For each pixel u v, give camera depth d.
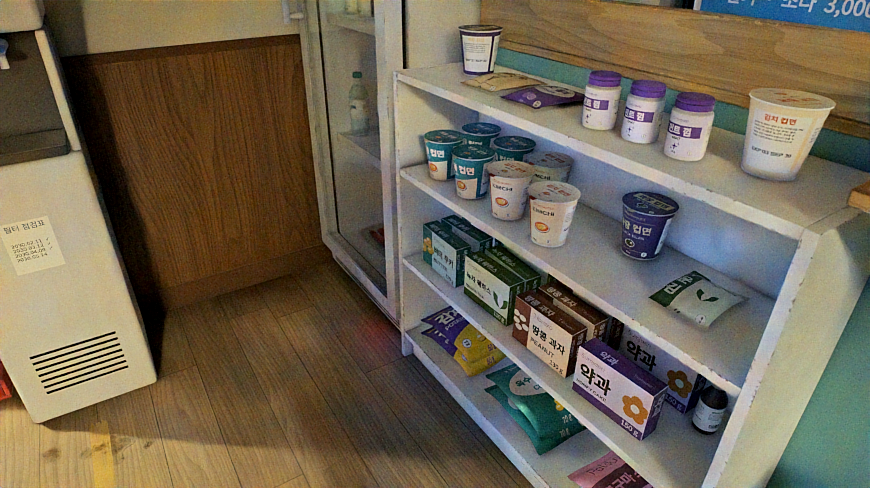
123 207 1.637
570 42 1.100
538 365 1.103
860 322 0.774
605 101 0.832
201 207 1.770
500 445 1.343
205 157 1.709
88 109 1.478
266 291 1.959
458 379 1.430
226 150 1.737
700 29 0.861
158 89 1.553
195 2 1.512
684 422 0.969
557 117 0.919
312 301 1.906
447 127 1.376
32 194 1.168
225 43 1.597
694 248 0.968
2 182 1.127
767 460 0.877
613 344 1.122
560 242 1.008
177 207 1.727
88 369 1.403
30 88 1.189
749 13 0.903
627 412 0.937
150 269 1.763
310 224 2.023
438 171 1.275
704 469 0.880
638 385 0.900
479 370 1.445
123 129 1.547
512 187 1.058
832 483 0.870
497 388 1.363
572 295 1.130
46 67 1.091
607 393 0.965
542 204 0.963
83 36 1.402
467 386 1.407
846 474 0.846
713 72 0.862
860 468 0.825
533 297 1.123
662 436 0.941
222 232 1.847
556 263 0.958
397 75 1.237
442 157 1.250
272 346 1.694
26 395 1.342
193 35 1.545
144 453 1.332
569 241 1.028
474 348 1.426
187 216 1.757
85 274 1.300
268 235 1.947
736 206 0.629
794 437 0.909
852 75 0.699
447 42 1.321
